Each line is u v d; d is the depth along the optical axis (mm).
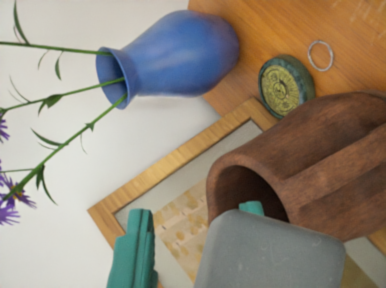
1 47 767
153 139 694
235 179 463
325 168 345
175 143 696
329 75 530
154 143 689
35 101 588
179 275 535
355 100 443
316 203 384
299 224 377
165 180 593
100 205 579
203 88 605
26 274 538
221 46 594
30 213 587
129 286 205
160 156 676
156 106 737
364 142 369
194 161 601
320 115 434
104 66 601
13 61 751
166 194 584
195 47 576
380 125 421
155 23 601
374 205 416
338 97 451
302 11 530
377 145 373
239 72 648
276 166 388
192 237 554
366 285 506
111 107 553
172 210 573
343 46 503
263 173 387
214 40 587
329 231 398
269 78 581
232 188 464
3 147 643
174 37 576
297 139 412
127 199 578
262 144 412
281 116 585
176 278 534
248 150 407
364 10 470
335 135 416
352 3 477
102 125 696
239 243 92
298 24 540
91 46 803
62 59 771
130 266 215
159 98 749
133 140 687
